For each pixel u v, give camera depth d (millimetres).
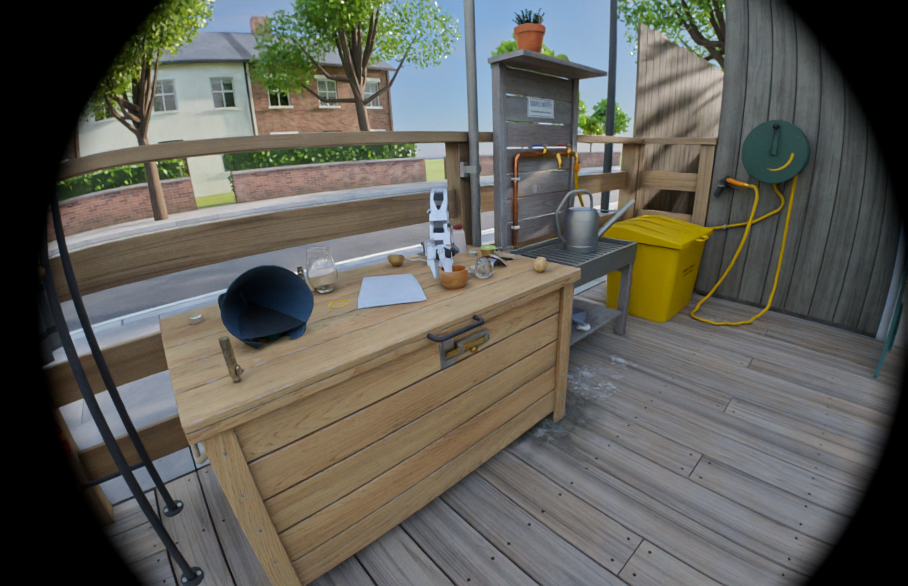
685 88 3149
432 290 1072
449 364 948
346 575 884
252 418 611
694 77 3243
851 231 1814
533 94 1662
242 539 966
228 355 628
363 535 897
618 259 1762
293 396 655
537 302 1151
